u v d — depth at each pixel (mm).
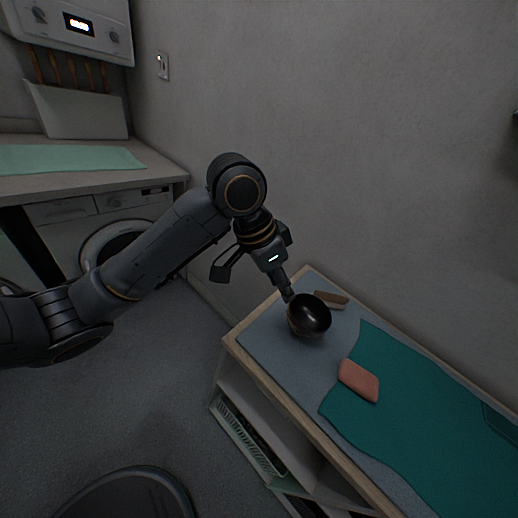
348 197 587
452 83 376
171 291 1511
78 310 245
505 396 522
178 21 716
